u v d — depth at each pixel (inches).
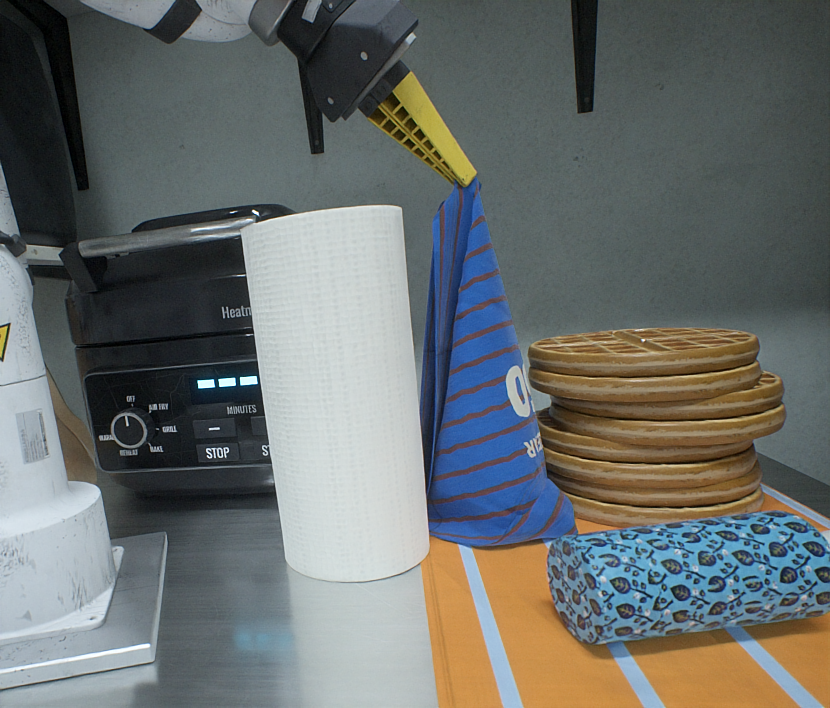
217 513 24.84
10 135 31.10
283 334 16.83
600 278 36.88
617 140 35.05
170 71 38.30
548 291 37.54
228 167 39.06
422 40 35.54
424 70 35.89
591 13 33.25
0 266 15.32
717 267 35.68
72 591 16.33
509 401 19.28
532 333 38.26
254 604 17.26
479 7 34.68
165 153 39.52
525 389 19.96
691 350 17.87
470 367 19.34
